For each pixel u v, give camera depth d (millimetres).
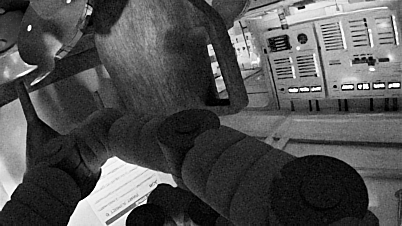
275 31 1946
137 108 214
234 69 188
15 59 202
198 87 211
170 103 204
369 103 1639
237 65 192
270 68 2299
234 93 187
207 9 176
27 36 115
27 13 118
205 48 223
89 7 117
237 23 8015
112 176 449
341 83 1680
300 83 1992
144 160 55
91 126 64
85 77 411
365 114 1507
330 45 1619
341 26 1470
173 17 179
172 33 183
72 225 374
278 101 2405
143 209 76
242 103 193
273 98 2414
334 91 1761
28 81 325
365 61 1424
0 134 285
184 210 74
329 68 1714
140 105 209
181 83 201
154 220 71
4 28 119
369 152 1123
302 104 2205
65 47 116
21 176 310
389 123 1280
